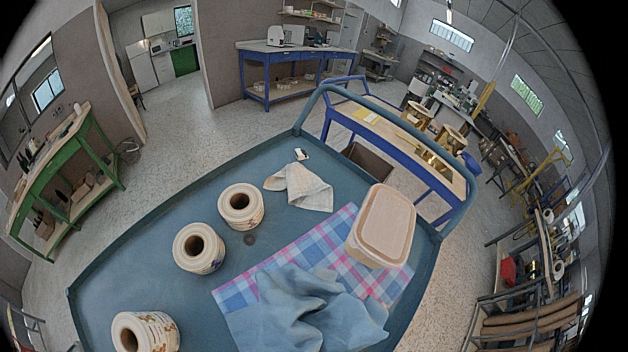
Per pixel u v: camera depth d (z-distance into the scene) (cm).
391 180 165.4
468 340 59.4
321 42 219.6
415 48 398.8
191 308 22.2
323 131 79.0
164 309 20.8
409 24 342.6
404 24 356.1
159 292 22.4
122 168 140.9
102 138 108.1
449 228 29.8
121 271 22.2
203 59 154.4
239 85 222.9
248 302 24.4
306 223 34.6
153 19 172.4
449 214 50.3
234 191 32.1
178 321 20.2
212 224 32.2
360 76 80.9
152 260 25.6
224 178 39.4
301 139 51.1
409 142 61.1
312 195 38.3
